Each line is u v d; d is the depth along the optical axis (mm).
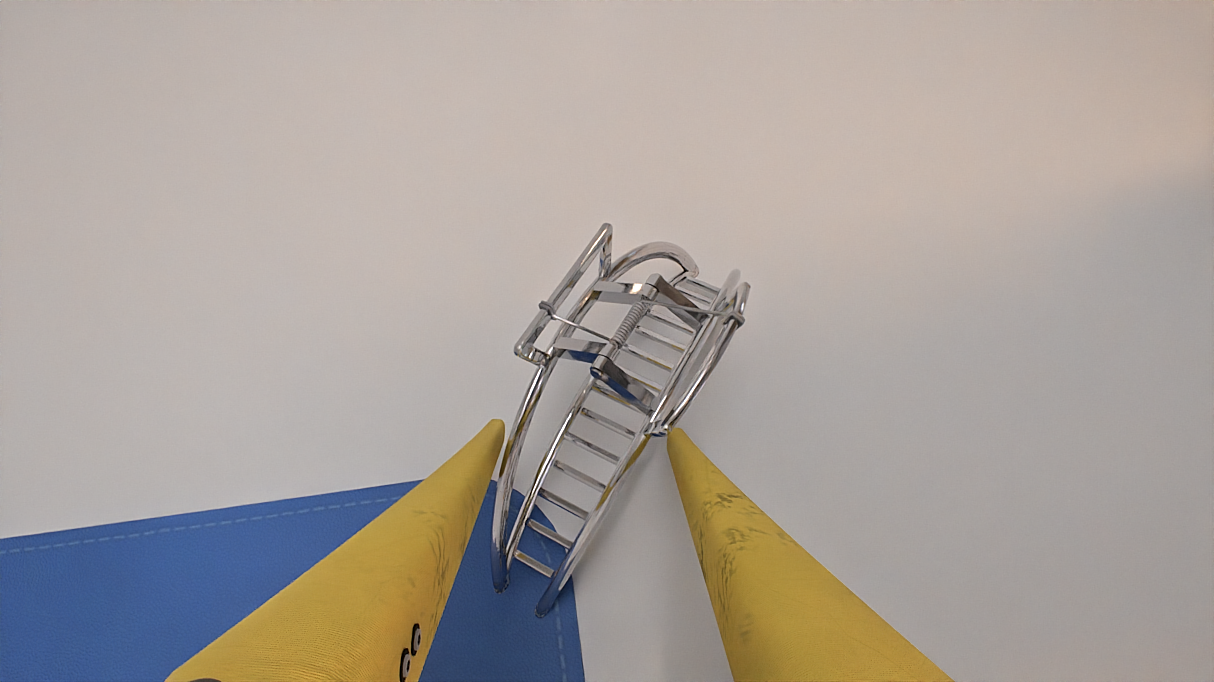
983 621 163
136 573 177
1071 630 161
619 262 175
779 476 184
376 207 241
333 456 195
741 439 190
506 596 169
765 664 78
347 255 231
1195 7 269
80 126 273
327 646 69
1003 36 266
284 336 216
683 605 170
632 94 261
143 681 164
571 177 242
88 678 165
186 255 235
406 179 246
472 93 267
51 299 229
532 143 251
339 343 214
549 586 159
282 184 249
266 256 233
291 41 290
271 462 195
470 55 278
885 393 194
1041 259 214
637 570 175
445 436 196
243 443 199
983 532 174
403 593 85
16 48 302
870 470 184
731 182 236
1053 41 263
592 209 234
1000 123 243
